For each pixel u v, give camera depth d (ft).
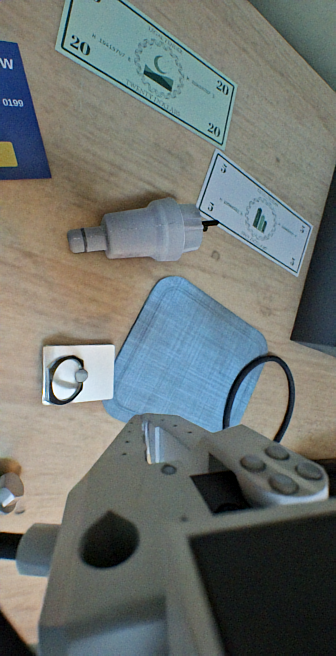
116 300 0.771
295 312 1.101
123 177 0.755
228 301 0.947
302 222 1.079
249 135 0.935
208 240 0.893
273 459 0.257
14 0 0.617
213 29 0.845
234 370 0.968
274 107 0.975
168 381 0.853
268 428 1.081
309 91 1.046
